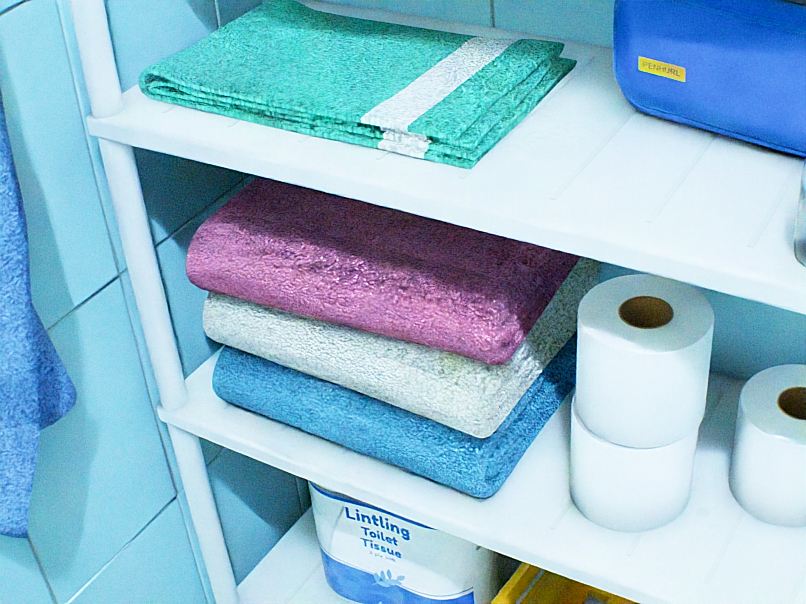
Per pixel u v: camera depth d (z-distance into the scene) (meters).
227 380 1.137
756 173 0.829
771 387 0.985
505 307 0.946
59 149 1.030
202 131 0.952
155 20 1.094
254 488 1.451
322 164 0.887
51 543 1.143
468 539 1.025
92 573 1.211
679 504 0.991
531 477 1.060
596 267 1.177
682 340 0.893
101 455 1.182
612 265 1.165
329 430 1.082
